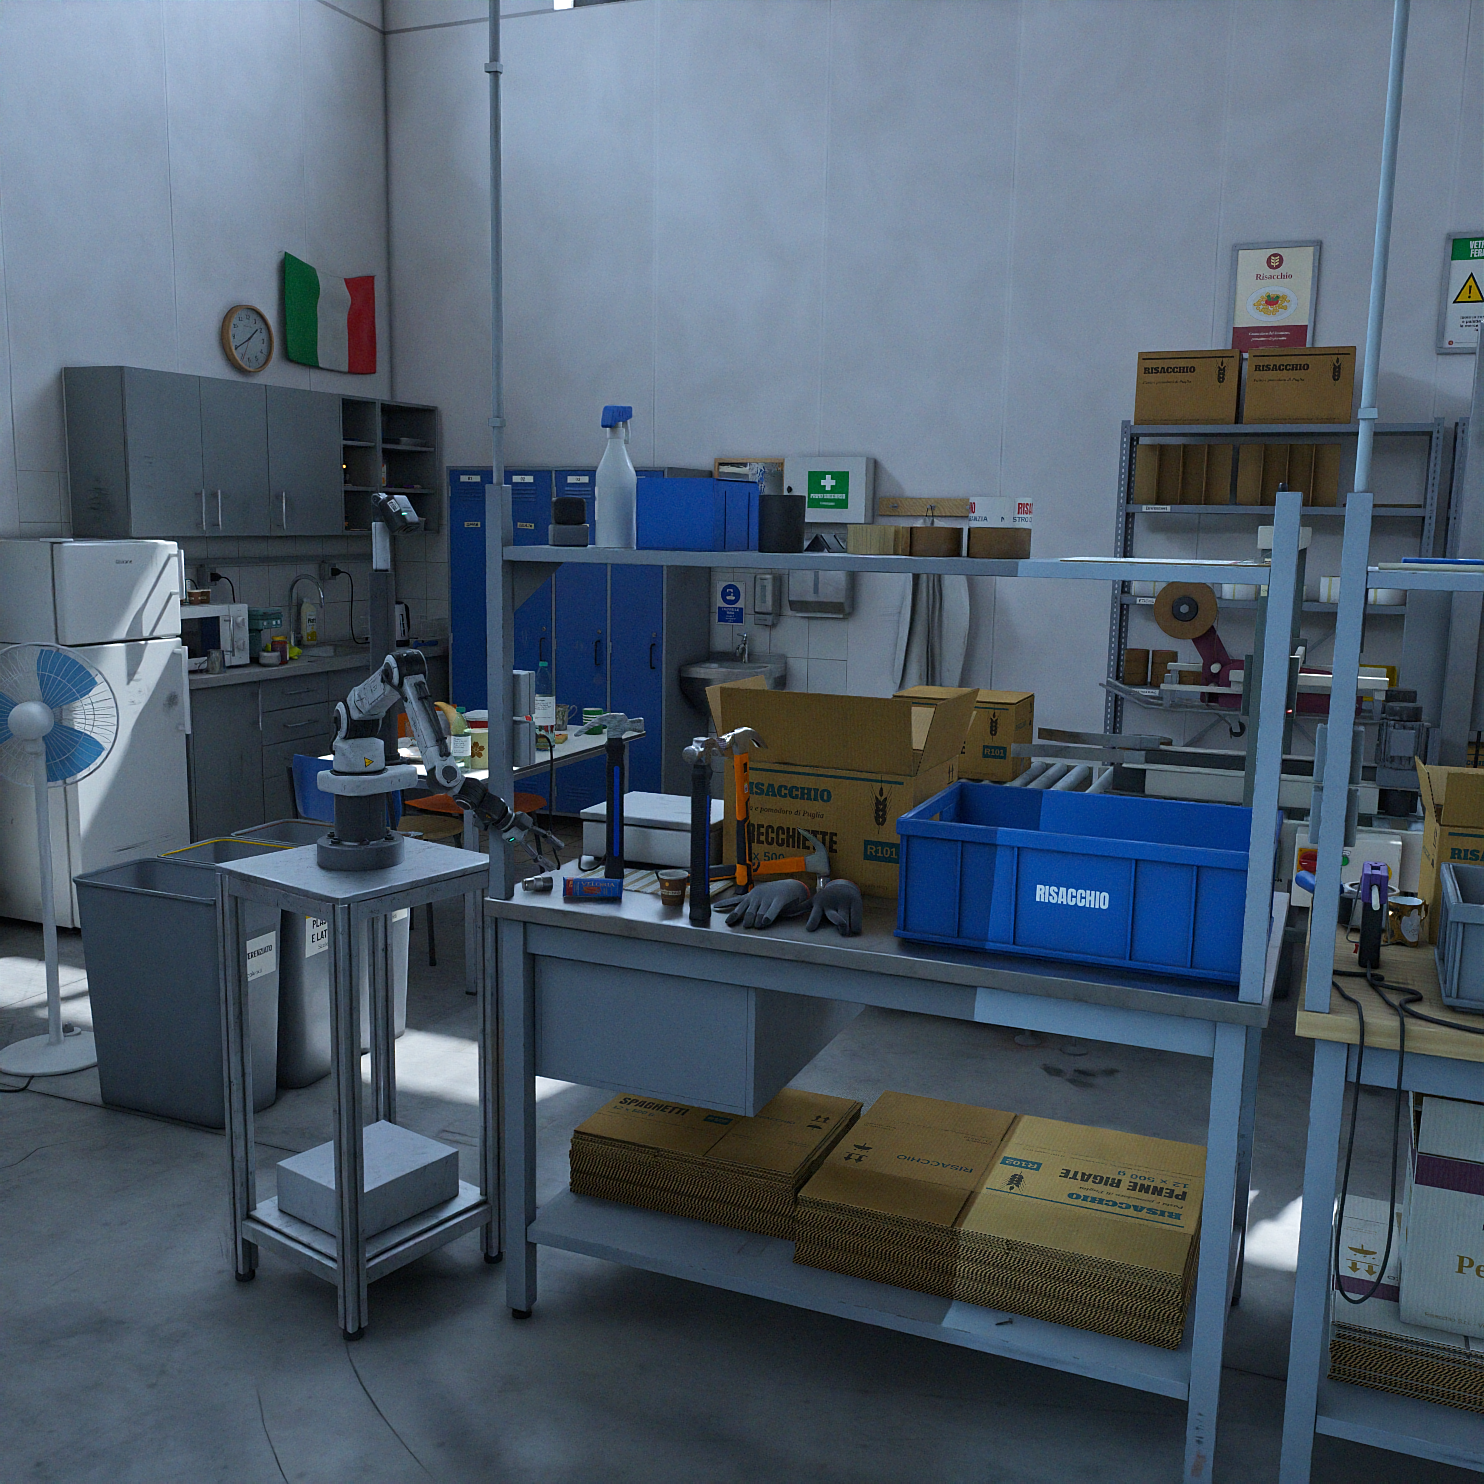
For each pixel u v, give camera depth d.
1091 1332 2.487
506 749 2.674
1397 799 3.980
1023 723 4.578
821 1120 3.023
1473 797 2.463
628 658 6.783
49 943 4.114
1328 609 5.722
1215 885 2.262
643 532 2.516
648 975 2.669
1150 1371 2.376
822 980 2.504
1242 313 5.993
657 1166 2.882
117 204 5.923
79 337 5.800
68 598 5.116
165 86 6.106
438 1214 2.966
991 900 2.408
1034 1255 2.512
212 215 6.408
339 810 2.842
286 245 6.856
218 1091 3.686
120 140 5.912
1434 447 5.493
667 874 2.716
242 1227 2.946
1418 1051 2.112
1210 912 2.271
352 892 2.660
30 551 5.137
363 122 7.300
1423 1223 2.306
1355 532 2.053
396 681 2.585
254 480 6.312
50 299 5.659
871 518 6.710
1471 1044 2.082
